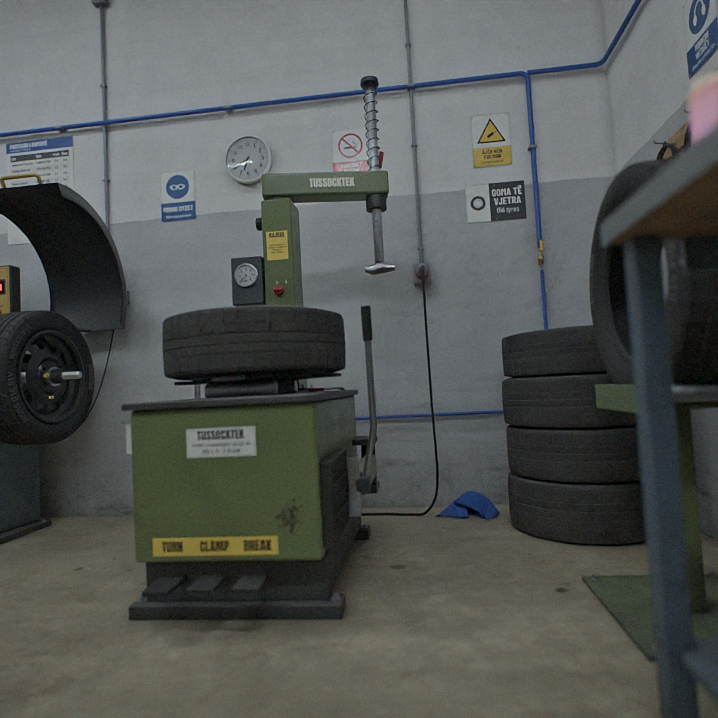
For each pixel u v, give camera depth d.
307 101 2.817
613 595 1.443
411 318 2.703
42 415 2.411
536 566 1.730
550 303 2.627
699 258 0.893
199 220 2.858
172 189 2.880
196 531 1.436
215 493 1.434
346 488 1.663
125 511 2.836
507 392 2.177
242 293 2.152
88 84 2.970
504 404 2.222
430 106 2.739
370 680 1.112
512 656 1.177
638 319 0.864
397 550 1.978
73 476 2.879
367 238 2.747
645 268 0.861
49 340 2.489
